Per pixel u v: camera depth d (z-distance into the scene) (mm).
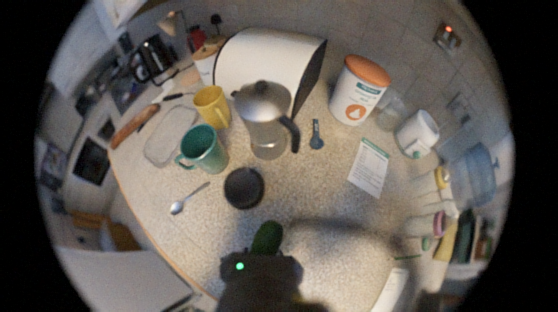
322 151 335
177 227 255
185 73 528
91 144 626
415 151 269
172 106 426
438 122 261
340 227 53
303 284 205
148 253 758
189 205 279
